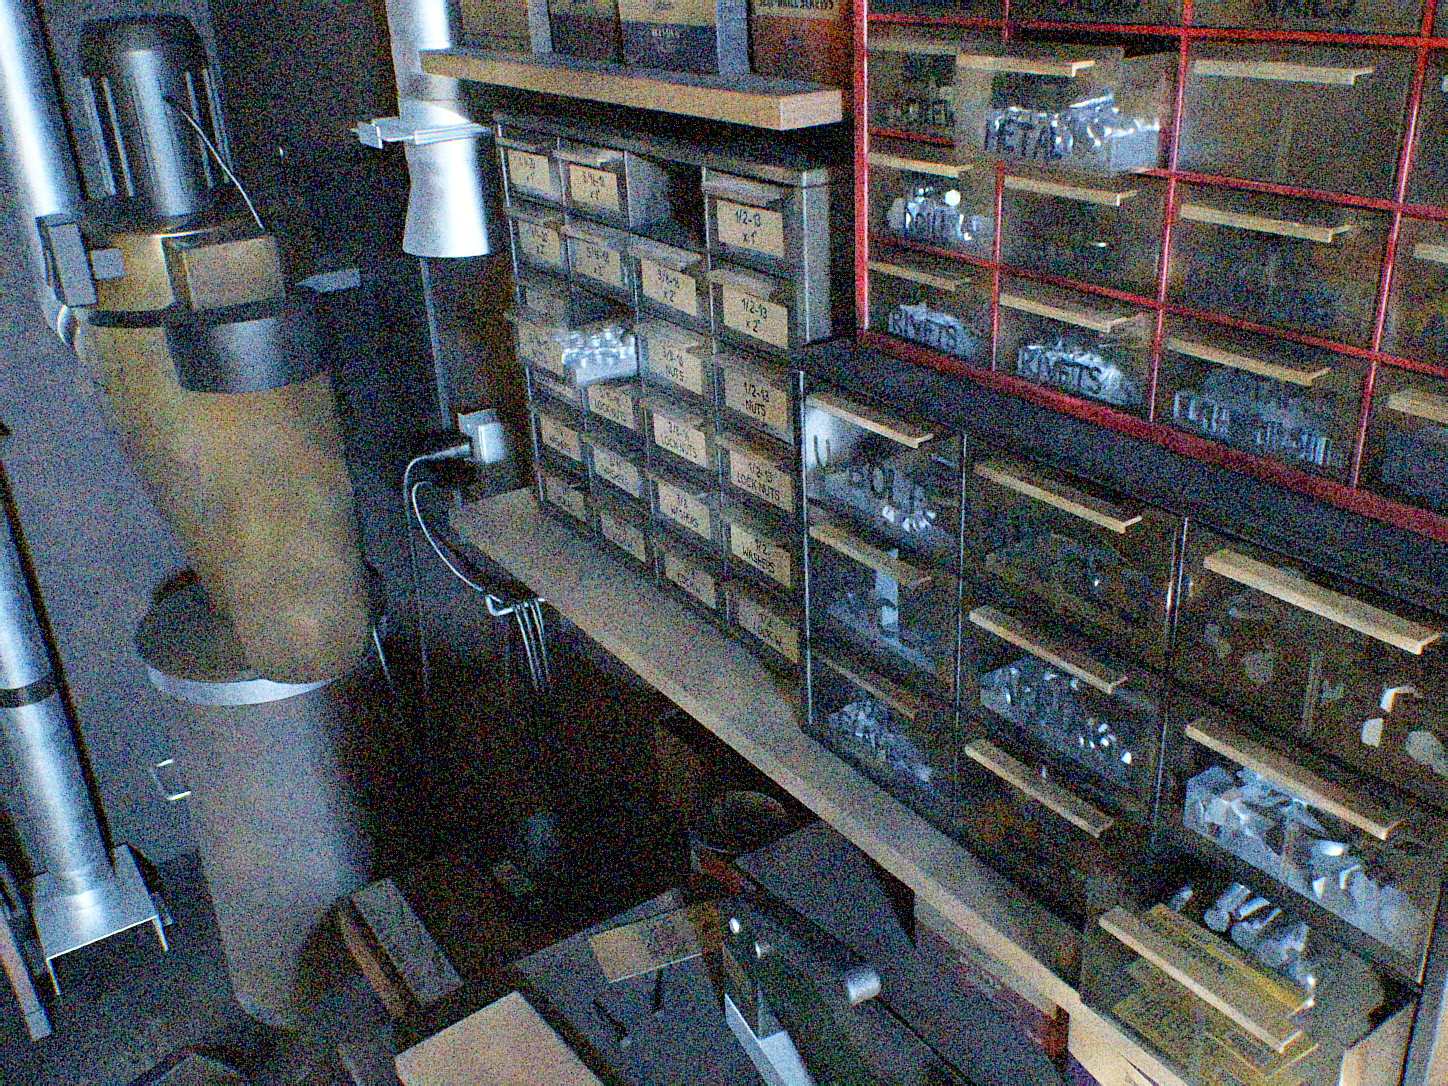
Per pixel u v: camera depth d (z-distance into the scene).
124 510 2.646
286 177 2.287
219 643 2.215
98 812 2.816
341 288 2.091
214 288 1.832
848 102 0.819
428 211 1.494
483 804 2.365
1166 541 0.743
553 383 1.251
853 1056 0.759
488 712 2.203
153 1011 2.526
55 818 2.575
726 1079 0.847
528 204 1.238
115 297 1.902
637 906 0.999
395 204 1.894
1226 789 0.671
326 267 2.103
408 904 1.444
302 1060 1.861
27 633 2.443
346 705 2.266
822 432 0.875
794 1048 0.836
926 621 0.811
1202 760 0.702
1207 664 0.649
